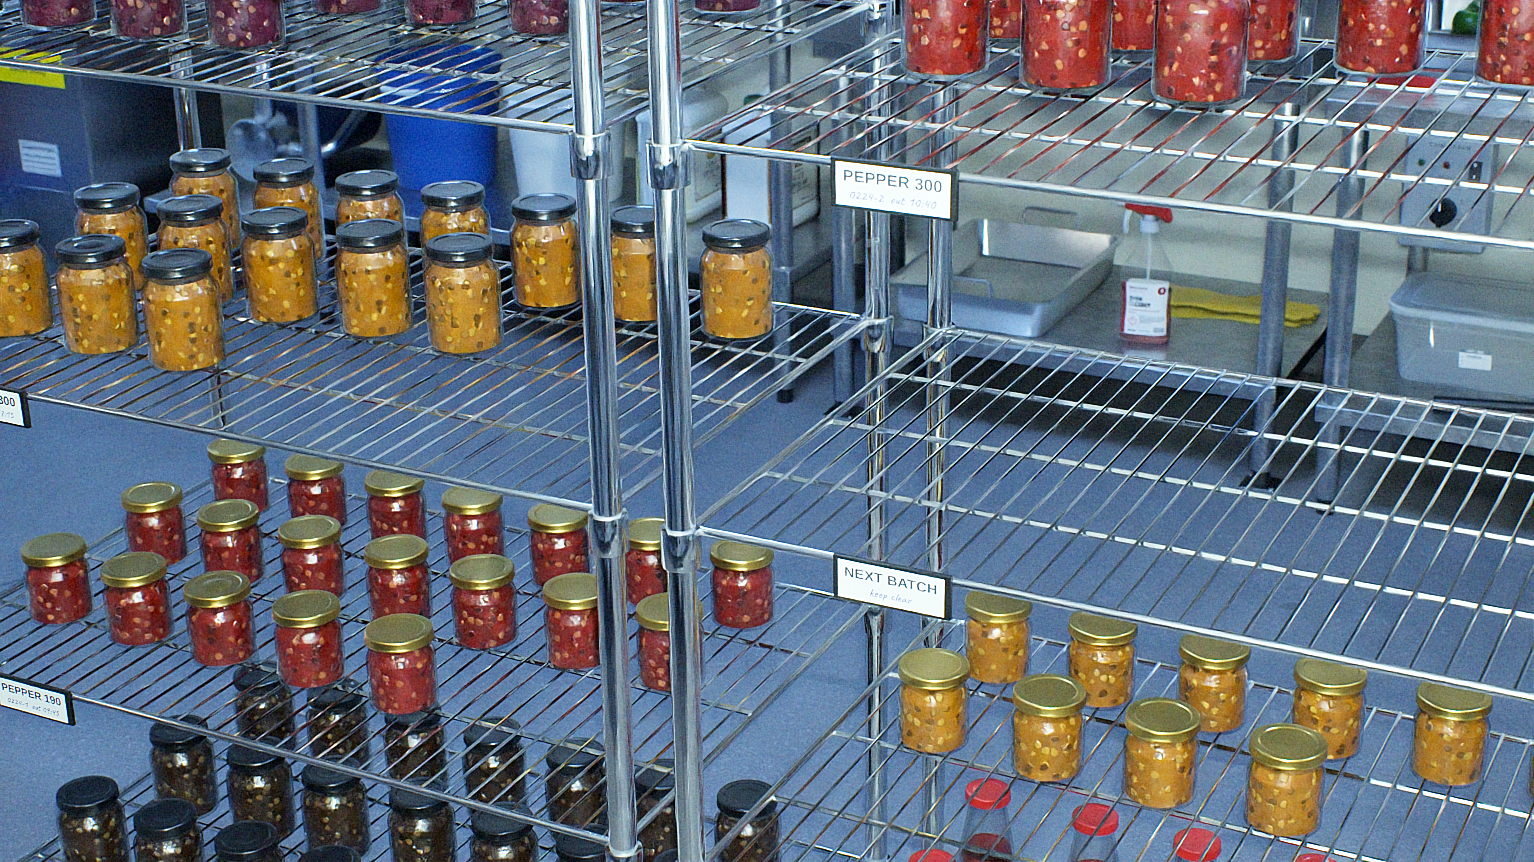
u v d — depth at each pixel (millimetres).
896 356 4620
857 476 4063
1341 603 3573
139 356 2261
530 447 4210
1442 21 4002
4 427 4343
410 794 2506
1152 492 3978
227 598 2294
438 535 3861
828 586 3658
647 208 2314
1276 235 3813
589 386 1838
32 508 3991
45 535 2435
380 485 2544
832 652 3450
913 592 1779
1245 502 3933
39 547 2410
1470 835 2957
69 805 2495
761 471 1962
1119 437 4209
